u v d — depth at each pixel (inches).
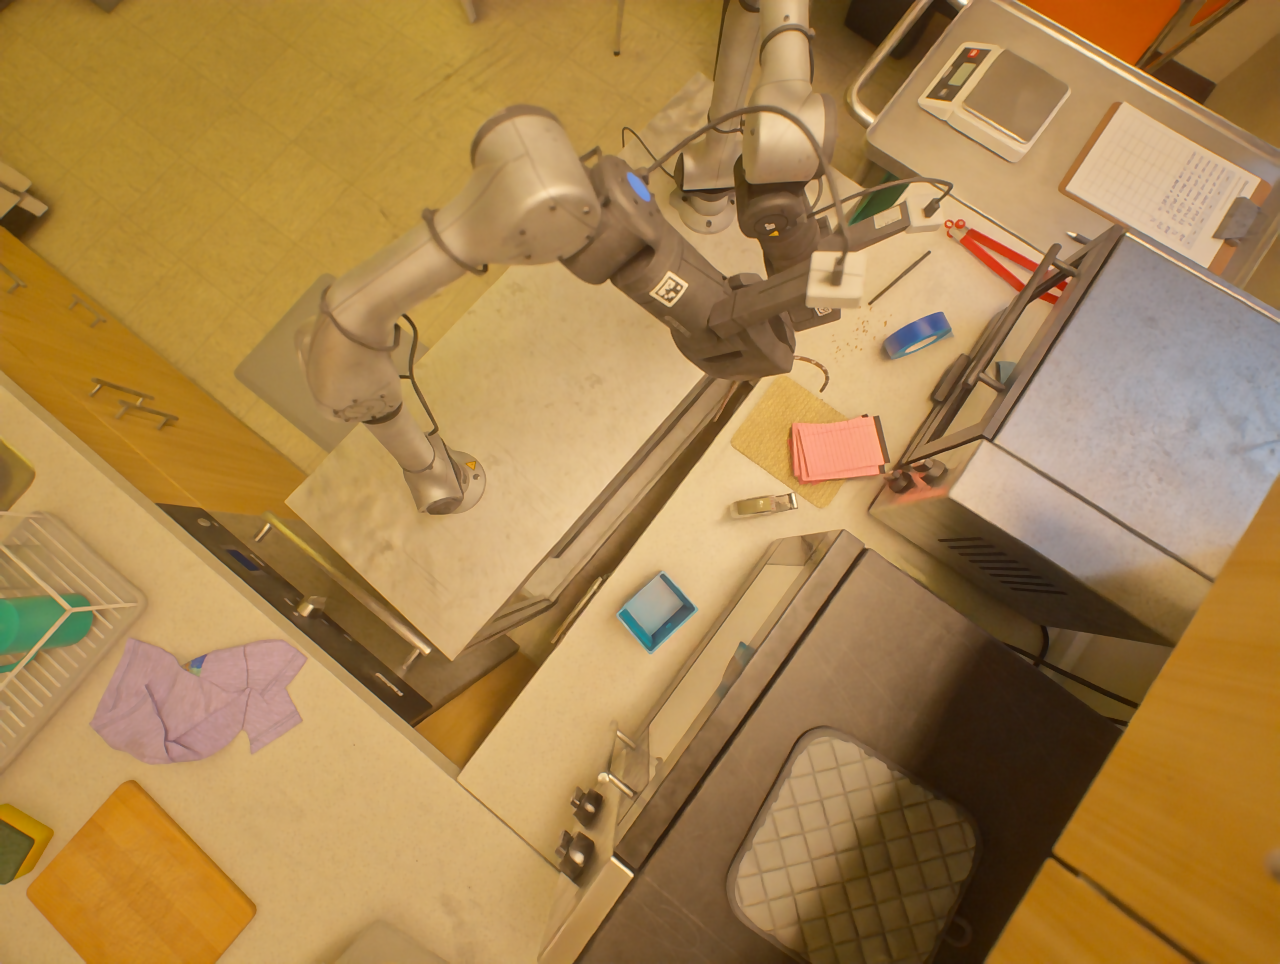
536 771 30.30
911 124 38.78
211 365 72.67
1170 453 23.23
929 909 18.12
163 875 29.38
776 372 20.72
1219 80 71.74
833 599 20.26
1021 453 23.35
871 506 32.32
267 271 74.73
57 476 33.57
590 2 80.76
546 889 29.34
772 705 19.67
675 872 18.85
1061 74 39.20
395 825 30.00
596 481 34.20
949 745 19.34
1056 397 23.71
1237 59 69.11
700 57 78.88
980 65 38.15
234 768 30.63
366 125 78.12
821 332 34.12
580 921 18.73
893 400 33.33
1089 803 10.99
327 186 76.66
